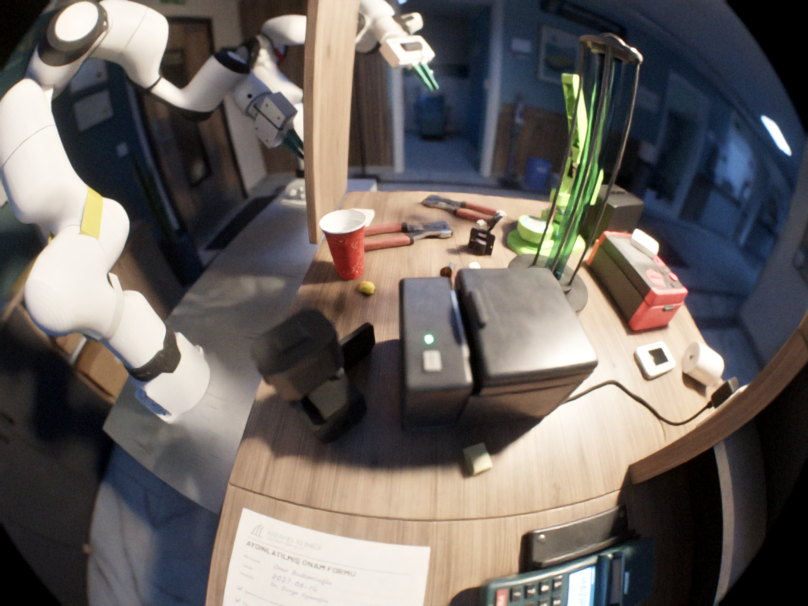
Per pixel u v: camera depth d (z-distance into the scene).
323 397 0.256
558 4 1.248
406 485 0.248
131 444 0.330
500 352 0.214
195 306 0.609
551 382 0.211
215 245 2.031
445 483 0.247
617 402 0.283
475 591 0.153
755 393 0.060
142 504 0.622
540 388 0.221
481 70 2.266
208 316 0.582
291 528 0.209
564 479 0.228
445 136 4.605
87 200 0.192
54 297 0.138
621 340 0.357
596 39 0.145
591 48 0.185
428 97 4.156
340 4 0.303
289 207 0.983
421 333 0.248
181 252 1.503
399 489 0.245
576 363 0.199
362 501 0.236
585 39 0.158
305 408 0.258
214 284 0.669
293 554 0.187
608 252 0.432
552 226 0.527
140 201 1.322
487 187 2.651
